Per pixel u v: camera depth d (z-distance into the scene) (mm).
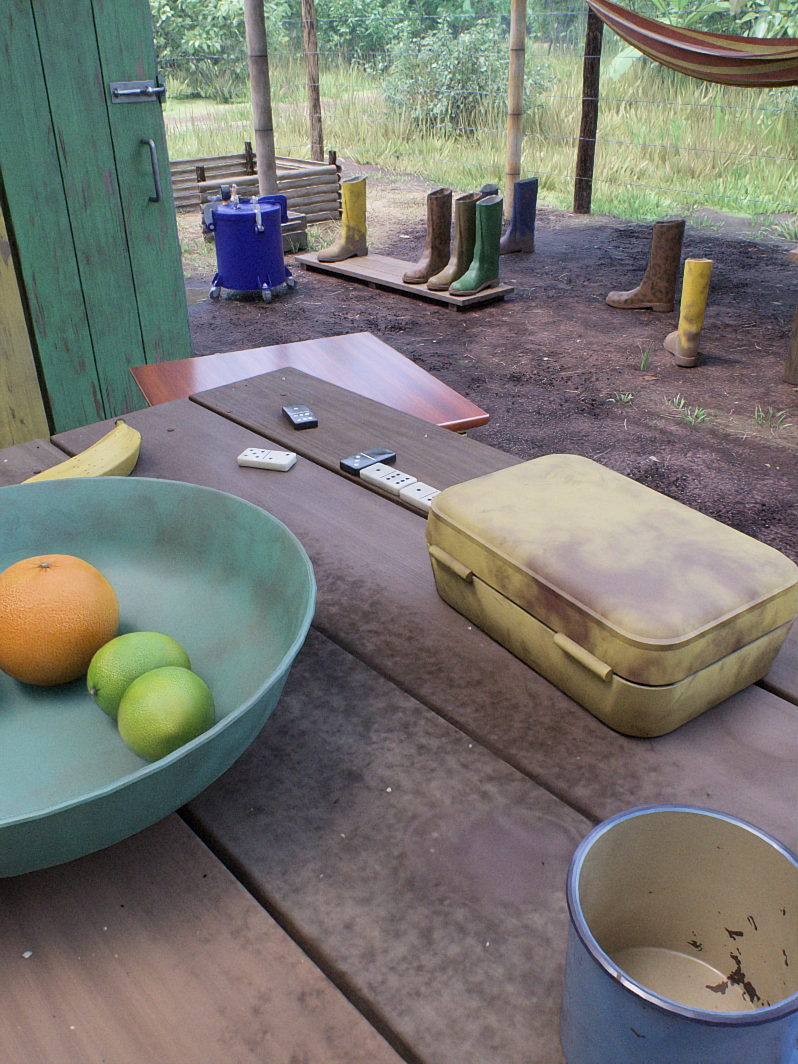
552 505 568
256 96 4206
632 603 472
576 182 5715
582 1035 312
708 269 3028
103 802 354
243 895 406
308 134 8800
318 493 754
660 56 4513
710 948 363
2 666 507
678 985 360
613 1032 293
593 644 478
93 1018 355
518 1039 346
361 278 4228
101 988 367
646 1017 278
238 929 391
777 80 4135
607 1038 297
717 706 513
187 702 441
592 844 324
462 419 1294
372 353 1558
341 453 821
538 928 389
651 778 465
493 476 605
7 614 495
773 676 534
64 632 498
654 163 6916
